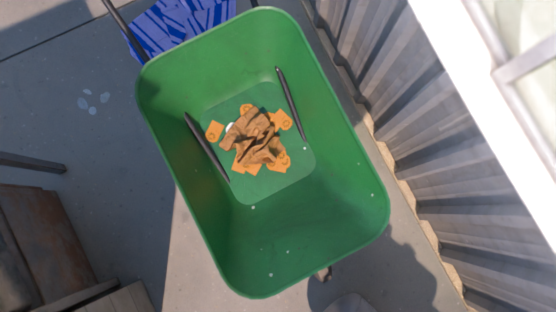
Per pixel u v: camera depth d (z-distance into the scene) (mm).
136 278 2177
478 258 1778
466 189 1571
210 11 2302
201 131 1907
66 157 2234
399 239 2193
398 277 2176
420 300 2166
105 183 2221
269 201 1868
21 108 2257
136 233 2197
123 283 2175
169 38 2287
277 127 1909
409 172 1965
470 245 1807
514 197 1293
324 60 2280
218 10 2303
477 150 1280
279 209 1835
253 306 2163
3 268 1483
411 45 1429
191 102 1881
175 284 2174
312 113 1826
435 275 2177
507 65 1061
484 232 1614
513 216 1280
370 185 1689
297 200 1837
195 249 2189
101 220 2204
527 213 1217
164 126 1733
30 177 2224
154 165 2229
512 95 1104
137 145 2239
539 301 1490
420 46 1375
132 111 2255
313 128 1860
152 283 2175
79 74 2273
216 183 1846
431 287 2172
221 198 1825
